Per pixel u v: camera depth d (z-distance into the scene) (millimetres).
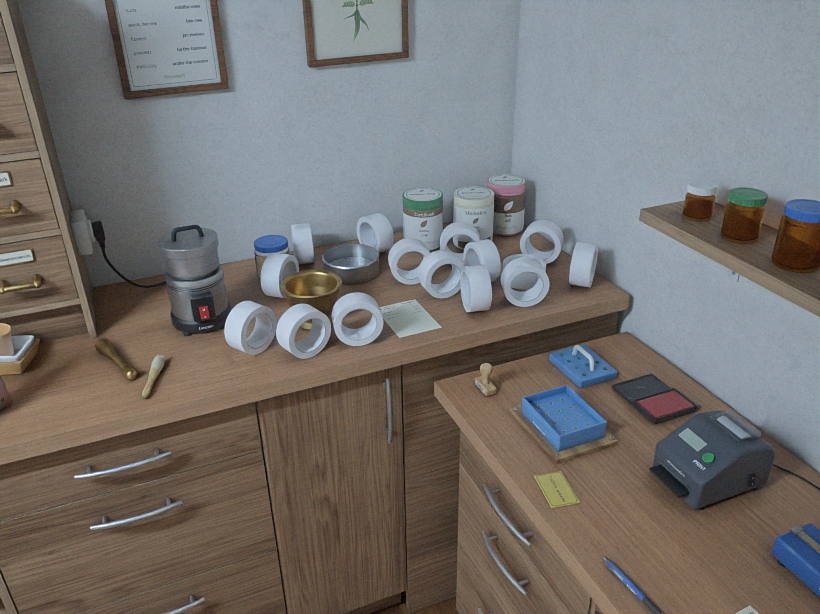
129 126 1735
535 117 2028
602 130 1766
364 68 1893
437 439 1776
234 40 1739
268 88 1821
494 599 1660
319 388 1569
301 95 1861
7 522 1422
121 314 1731
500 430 1484
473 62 2004
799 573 1137
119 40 1627
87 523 1494
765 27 1286
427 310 1720
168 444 1484
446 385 1625
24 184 1440
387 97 1953
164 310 1745
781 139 1303
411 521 1873
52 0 1561
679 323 1654
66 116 1673
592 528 1250
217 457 1546
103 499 1483
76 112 1677
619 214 1773
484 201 1935
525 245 1914
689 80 1475
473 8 1934
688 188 1381
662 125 1573
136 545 1568
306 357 1544
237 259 1995
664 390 1589
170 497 1546
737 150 1399
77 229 1615
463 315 1696
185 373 1508
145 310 1746
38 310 1563
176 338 1631
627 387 1601
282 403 1549
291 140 1903
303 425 1597
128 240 1856
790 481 1341
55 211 1485
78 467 1428
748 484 1287
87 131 1704
